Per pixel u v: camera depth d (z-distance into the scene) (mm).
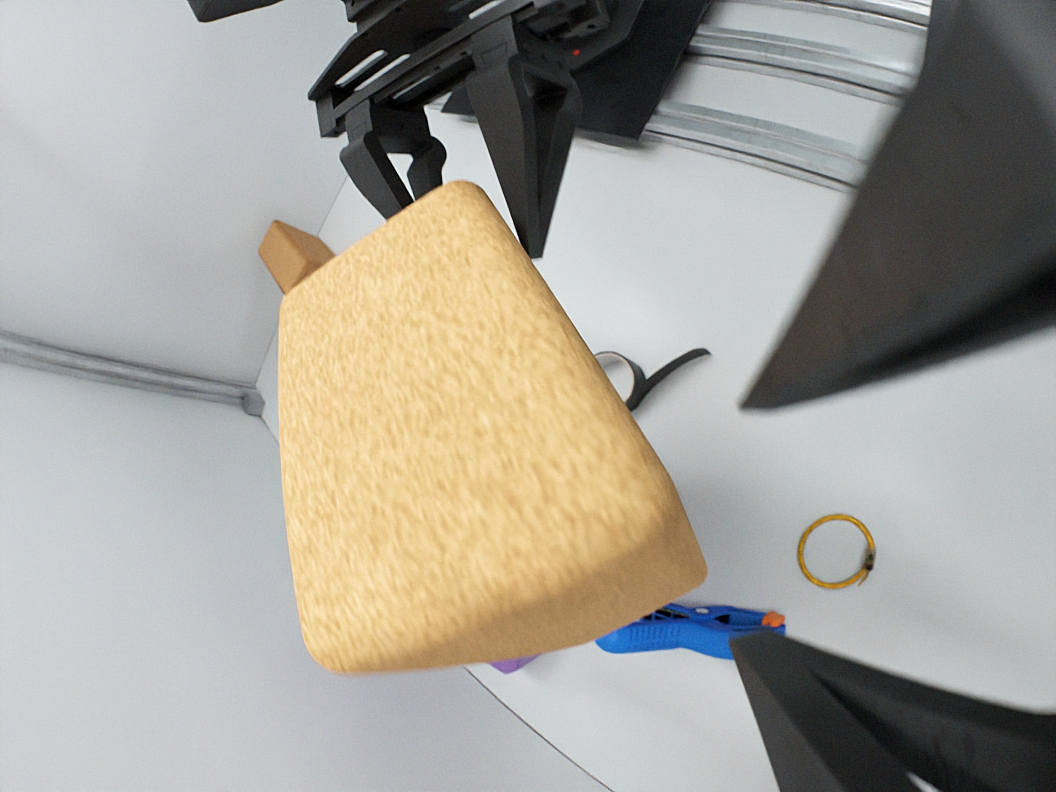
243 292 826
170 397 728
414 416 112
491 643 110
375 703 393
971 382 314
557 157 176
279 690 344
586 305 543
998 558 262
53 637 219
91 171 504
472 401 108
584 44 566
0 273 427
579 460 90
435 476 100
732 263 463
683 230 499
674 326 483
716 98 508
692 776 347
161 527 446
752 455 414
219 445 698
